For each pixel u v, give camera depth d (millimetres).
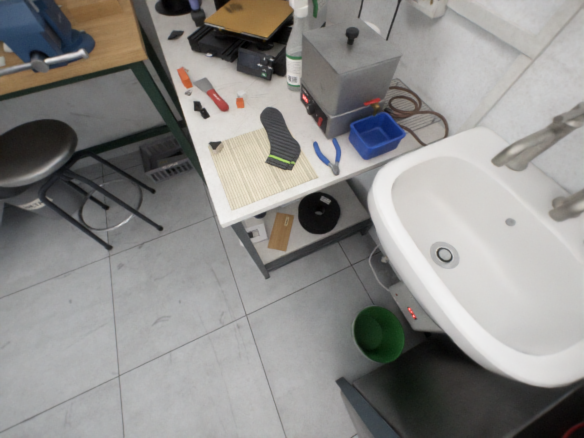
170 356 1025
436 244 540
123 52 627
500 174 463
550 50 396
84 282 1178
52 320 1098
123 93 1276
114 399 957
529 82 436
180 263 1218
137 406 945
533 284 453
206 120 644
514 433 374
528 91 442
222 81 724
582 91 380
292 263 1211
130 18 713
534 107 443
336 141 586
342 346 1035
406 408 581
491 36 463
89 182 924
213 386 973
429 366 744
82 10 687
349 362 1007
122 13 728
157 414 933
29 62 492
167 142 1506
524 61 421
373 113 544
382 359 882
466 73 531
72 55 507
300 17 537
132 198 1407
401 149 587
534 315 431
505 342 397
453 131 613
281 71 709
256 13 740
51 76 606
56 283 1177
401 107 659
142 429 912
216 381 981
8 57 622
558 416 382
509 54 448
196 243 1268
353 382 938
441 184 555
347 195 1166
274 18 723
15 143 820
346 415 925
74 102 1216
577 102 390
